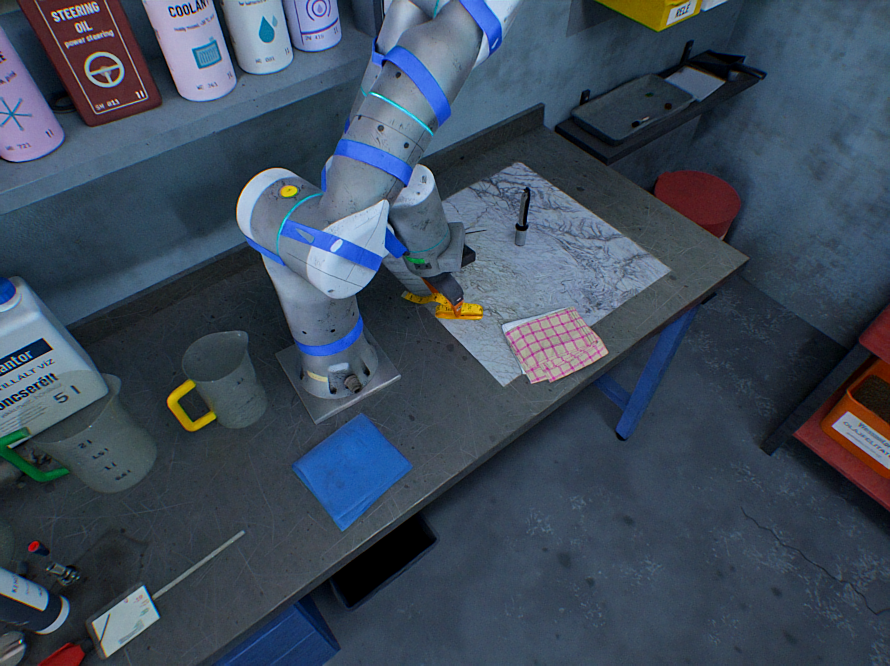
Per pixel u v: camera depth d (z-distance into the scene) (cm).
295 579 90.8
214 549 93.8
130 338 120.5
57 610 85.8
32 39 83.2
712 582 174.2
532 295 126.0
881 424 165.2
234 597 89.3
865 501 188.8
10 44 70.3
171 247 118.8
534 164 154.4
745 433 204.3
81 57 75.2
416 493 99.1
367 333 118.7
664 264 131.1
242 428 107.2
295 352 116.0
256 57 87.4
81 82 77.1
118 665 83.9
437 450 104.0
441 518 187.2
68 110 83.9
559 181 149.9
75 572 91.0
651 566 177.3
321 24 91.0
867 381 181.7
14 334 91.9
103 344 119.6
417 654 163.6
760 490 191.5
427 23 76.5
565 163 154.5
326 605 171.8
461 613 169.9
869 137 183.7
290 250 78.6
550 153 157.3
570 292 126.4
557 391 111.2
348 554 93.3
